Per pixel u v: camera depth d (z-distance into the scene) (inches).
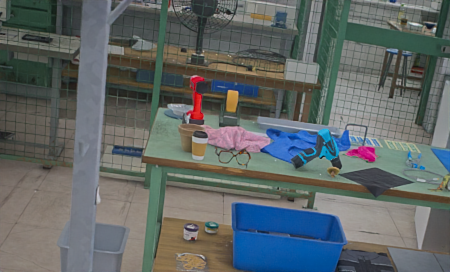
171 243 155.42
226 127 144.91
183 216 193.38
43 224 176.51
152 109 199.71
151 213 136.33
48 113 255.34
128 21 289.56
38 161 203.98
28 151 219.14
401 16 360.35
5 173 201.29
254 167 134.09
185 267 146.14
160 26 191.96
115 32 290.87
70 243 51.22
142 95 295.24
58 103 209.80
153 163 131.28
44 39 205.64
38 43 200.58
